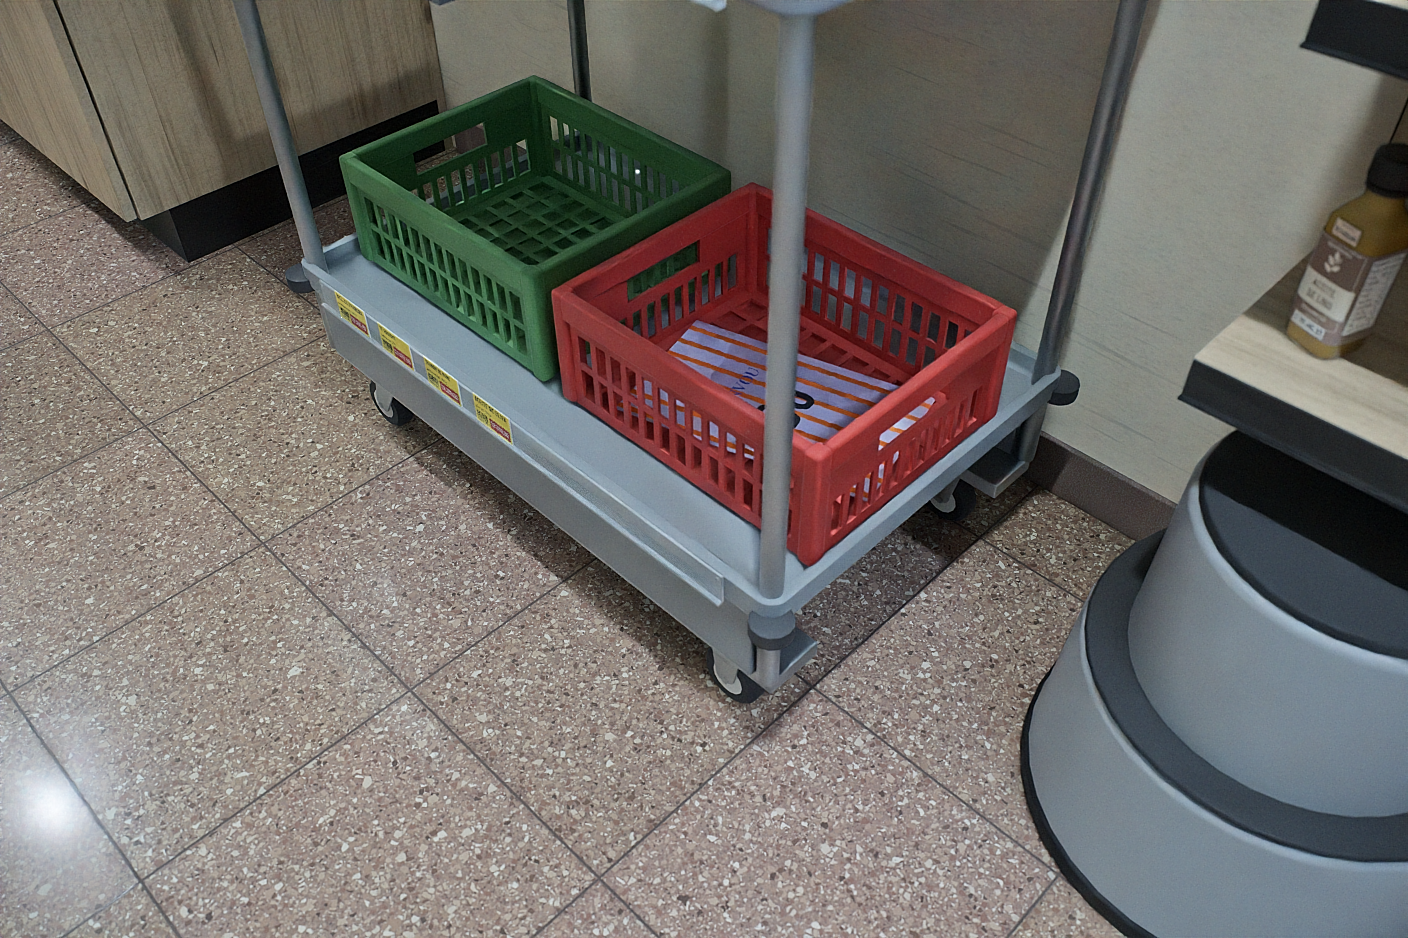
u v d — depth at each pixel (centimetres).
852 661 133.4
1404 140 100.7
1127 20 102.7
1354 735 90.0
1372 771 92.1
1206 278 122.4
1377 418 84.3
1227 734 96.8
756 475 110.8
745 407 106.5
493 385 132.5
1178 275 124.6
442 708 129.3
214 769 124.1
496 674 132.6
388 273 148.7
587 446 125.1
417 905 113.1
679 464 119.9
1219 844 97.7
